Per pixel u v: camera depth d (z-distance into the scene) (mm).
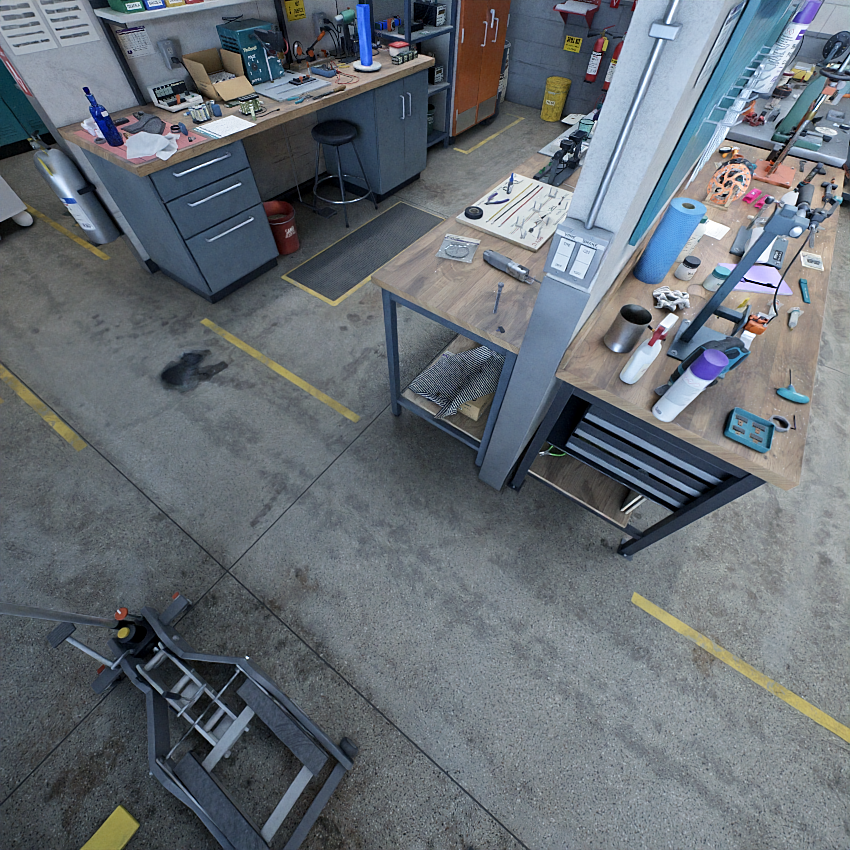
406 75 2902
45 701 1388
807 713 1449
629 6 3958
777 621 1627
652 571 1726
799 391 1171
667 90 611
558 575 1702
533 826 1252
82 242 2987
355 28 3019
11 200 2911
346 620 1571
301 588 1633
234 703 1404
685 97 645
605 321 1322
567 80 4576
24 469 1895
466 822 1251
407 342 2494
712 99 802
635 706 1443
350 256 2992
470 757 1343
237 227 2392
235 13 2443
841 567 1767
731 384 1177
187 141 2012
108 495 1835
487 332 1269
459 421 1926
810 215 961
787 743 1397
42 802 1242
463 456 2027
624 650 1546
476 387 1911
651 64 582
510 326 1290
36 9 1811
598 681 1483
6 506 1787
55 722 1356
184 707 1296
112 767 1295
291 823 1236
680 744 1384
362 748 1346
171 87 2246
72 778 1277
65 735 1337
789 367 1228
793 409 1130
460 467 1990
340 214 3362
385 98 2884
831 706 1465
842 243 3391
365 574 1675
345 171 3433
